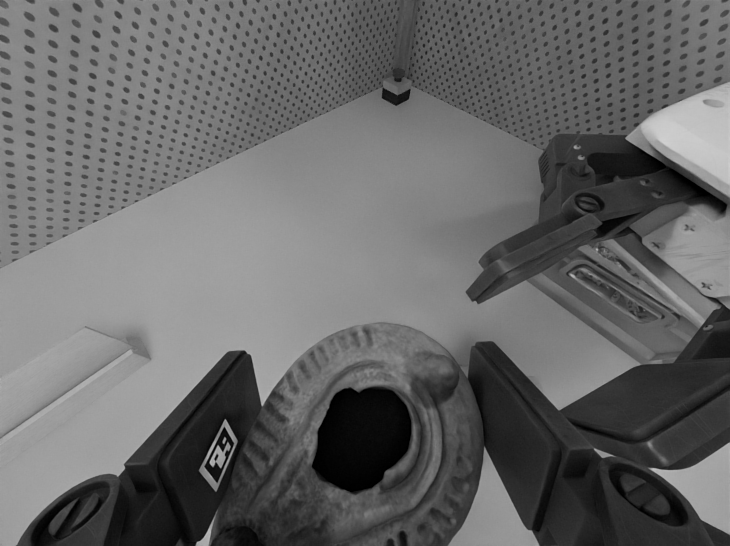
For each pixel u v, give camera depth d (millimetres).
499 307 427
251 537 66
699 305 88
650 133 78
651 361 369
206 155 564
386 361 76
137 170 488
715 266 78
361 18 615
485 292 86
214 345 379
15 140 356
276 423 71
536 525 53
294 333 393
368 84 771
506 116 682
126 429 320
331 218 517
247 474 66
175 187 549
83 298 410
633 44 452
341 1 555
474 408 75
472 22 607
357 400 93
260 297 422
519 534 282
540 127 641
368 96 783
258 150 625
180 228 491
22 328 381
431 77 766
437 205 547
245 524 60
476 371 79
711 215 77
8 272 429
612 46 472
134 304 408
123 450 309
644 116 498
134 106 425
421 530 60
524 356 386
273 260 460
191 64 443
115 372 336
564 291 421
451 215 533
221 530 61
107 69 376
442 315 416
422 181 586
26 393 287
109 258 451
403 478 62
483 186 585
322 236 493
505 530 284
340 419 90
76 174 428
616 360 388
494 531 283
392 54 761
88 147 417
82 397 321
